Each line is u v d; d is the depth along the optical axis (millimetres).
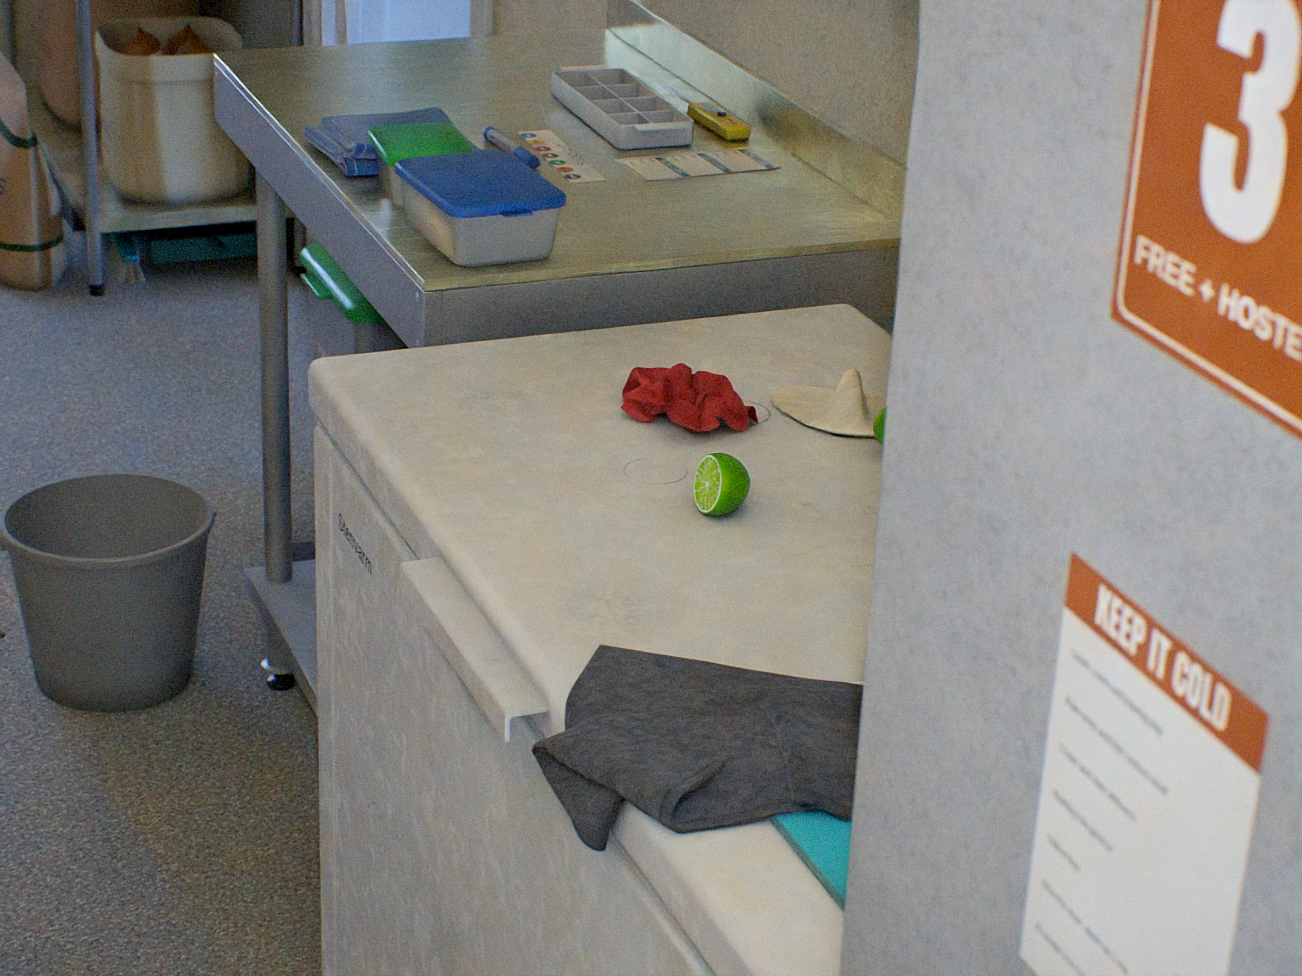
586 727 1751
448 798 2138
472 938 2120
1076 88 1046
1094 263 1049
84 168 4882
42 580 3394
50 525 3582
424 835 2224
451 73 3189
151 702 3506
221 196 5038
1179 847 1040
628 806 1704
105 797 3288
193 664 3585
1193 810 1027
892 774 1285
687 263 2586
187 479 4207
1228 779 1001
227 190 5041
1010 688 1159
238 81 3120
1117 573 1061
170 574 3421
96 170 4888
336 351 3689
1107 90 1024
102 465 4244
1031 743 1147
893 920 1305
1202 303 978
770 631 1918
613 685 1821
